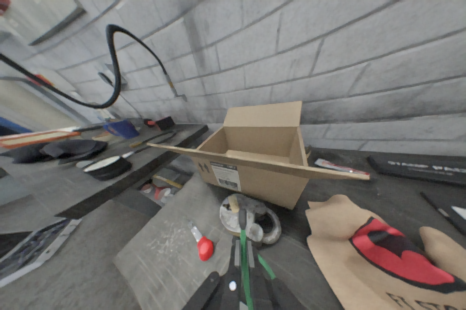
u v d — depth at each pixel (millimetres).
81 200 277
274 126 348
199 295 88
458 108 303
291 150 356
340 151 393
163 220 293
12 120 1745
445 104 303
